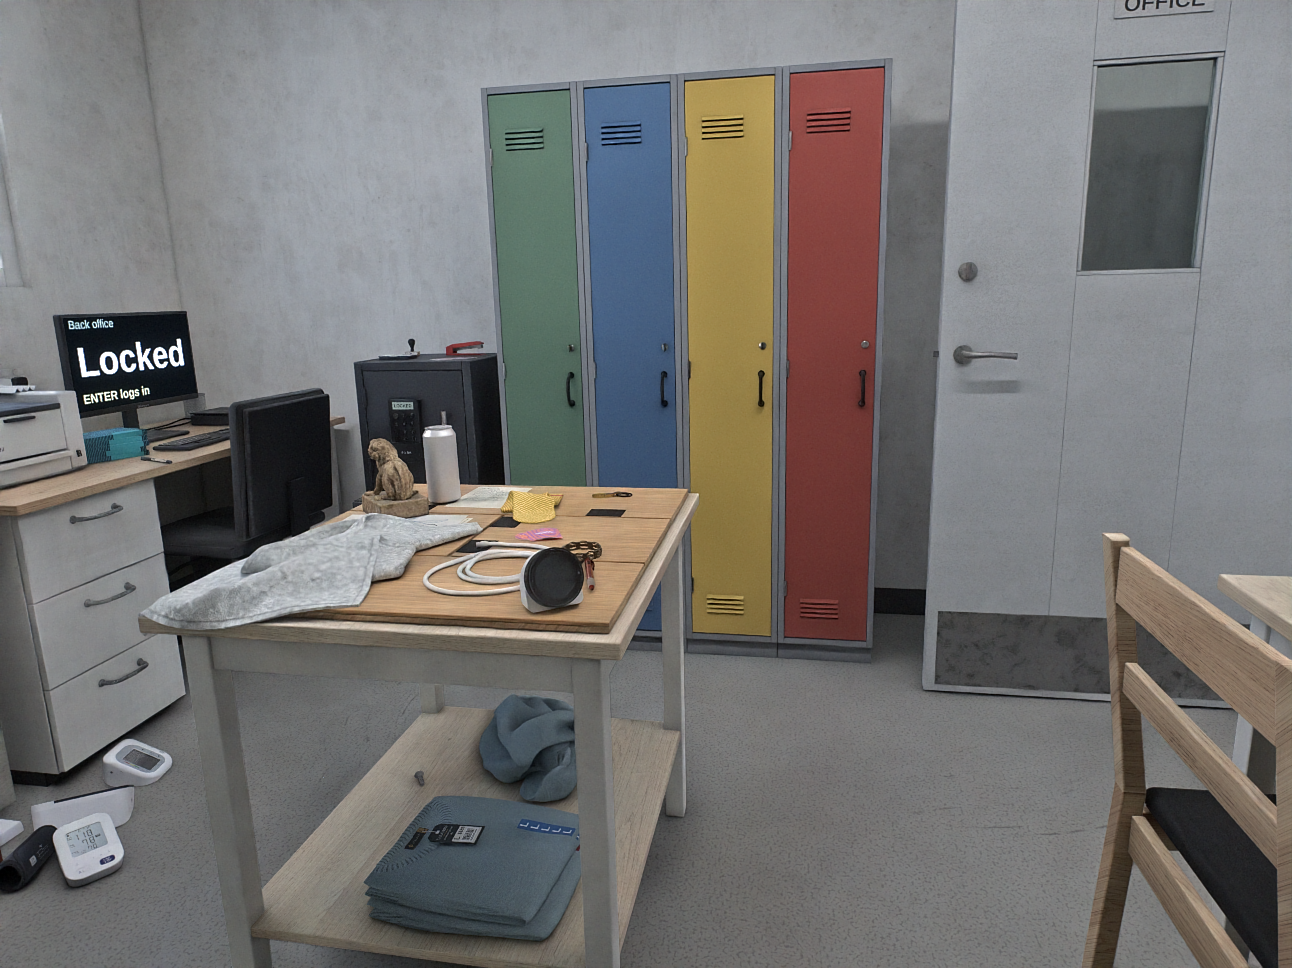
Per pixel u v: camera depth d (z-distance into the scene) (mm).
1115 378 2177
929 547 2376
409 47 2936
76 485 2085
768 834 1826
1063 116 2072
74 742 2079
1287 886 773
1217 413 2150
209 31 3055
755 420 2538
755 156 2378
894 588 3028
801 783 2013
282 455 2600
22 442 2098
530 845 1381
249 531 2533
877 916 1580
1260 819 824
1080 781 1993
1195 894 1033
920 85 2669
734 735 2238
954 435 2281
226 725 1235
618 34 2801
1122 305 2138
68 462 2226
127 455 2446
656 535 1439
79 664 2090
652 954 1502
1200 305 2105
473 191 3003
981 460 2282
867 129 2310
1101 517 2257
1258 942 921
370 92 2995
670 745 1790
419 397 2768
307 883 1391
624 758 1744
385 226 3090
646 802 1591
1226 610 2249
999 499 2295
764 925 1564
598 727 1106
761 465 2564
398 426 2778
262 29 3018
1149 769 2036
